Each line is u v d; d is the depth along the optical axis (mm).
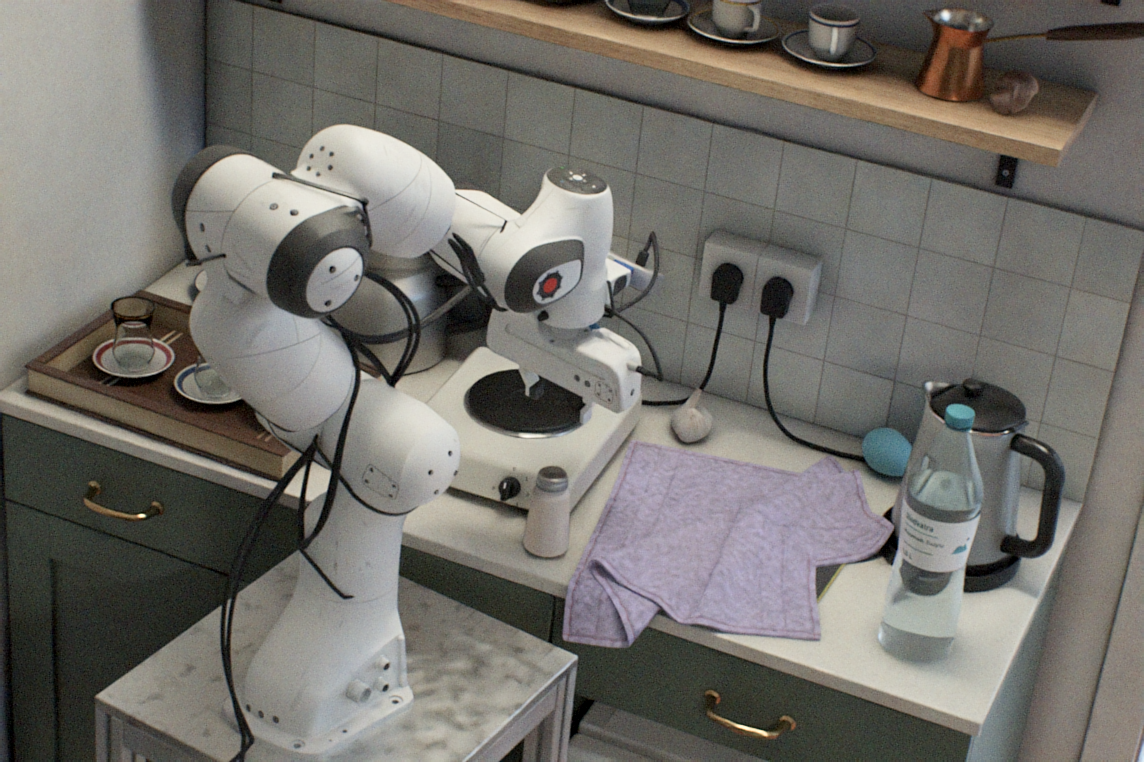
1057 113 2692
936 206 2903
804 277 2975
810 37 2752
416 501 2361
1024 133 2631
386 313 3088
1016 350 2944
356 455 2355
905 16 2824
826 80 2721
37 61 2889
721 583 2723
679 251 3087
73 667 3176
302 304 2103
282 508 2878
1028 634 2881
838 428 3104
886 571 2821
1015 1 2759
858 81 2727
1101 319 2877
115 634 3113
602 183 2494
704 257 3024
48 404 2990
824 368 3073
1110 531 3015
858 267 2986
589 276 2530
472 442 2878
